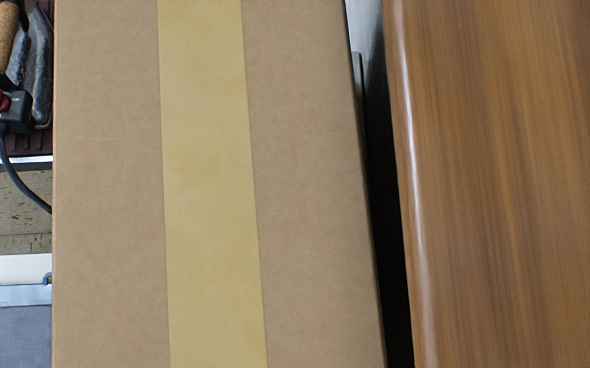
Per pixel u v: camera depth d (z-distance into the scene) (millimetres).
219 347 339
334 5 389
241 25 386
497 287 276
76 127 371
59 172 364
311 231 355
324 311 344
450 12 309
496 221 283
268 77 378
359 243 353
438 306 274
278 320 343
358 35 554
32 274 1161
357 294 346
